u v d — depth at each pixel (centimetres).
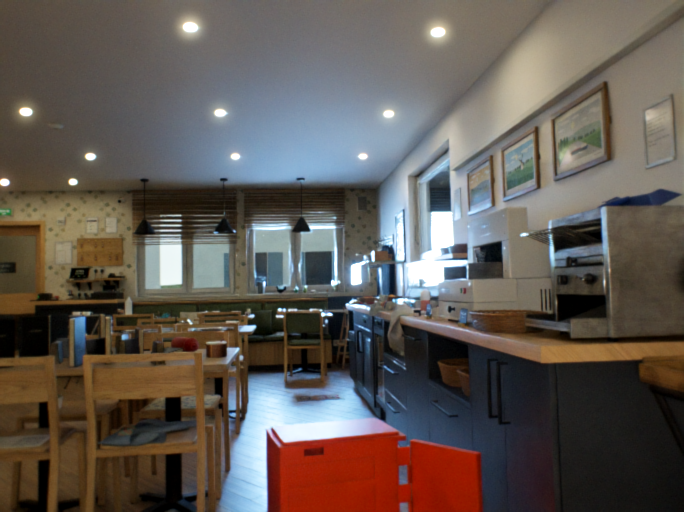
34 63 375.6
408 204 658.3
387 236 791.2
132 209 837.4
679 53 209.4
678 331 170.9
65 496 318.0
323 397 589.4
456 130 474.7
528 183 335.9
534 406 173.4
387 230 790.4
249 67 390.6
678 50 209.9
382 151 639.6
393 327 362.7
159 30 332.5
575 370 164.1
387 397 419.5
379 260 506.6
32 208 830.8
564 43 293.3
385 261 500.4
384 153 649.3
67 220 834.5
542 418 168.2
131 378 237.3
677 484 165.1
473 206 432.4
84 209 837.6
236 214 849.7
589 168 271.7
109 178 754.0
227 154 637.0
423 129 554.2
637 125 234.7
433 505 214.1
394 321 359.4
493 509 209.2
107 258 835.1
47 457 238.8
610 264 170.0
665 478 164.9
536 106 313.4
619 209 171.3
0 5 299.8
